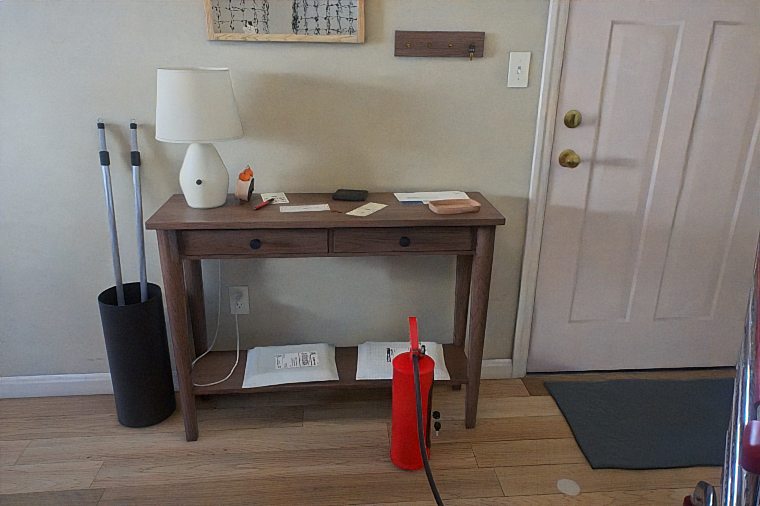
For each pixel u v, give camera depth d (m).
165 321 2.171
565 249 2.215
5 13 1.773
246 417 2.110
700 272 2.303
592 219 2.185
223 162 1.984
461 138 2.028
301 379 1.966
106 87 1.869
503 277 2.232
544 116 2.012
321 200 1.932
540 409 2.182
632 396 2.261
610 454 1.936
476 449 1.962
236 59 1.874
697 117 2.086
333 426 2.067
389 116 1.979
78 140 1.918
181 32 1.832
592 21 1.932
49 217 1.998
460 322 2.181
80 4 1.781
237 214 1.764
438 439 2.008
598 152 2.098
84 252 2.052
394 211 1.820
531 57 1.953
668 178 2.151
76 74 1.848
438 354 2.113
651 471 1.878
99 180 1.969
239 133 1.771
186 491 1.765
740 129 2.111
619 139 2.083
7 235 2.007
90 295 2.109
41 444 1.962
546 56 1.941
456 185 2.086
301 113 1.950
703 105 2.071
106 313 1.900
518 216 2.149
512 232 2.169
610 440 2.010
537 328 2.327
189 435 1.972
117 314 1.889
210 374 2.012
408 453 1.826
